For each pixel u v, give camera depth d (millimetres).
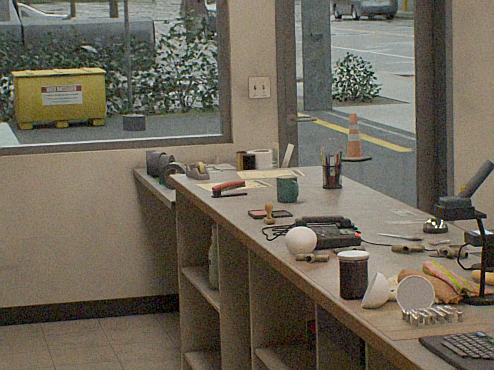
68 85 17595
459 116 7852
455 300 3662
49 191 7405
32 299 7462
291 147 6564
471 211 3616
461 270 4091
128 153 7470
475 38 7811
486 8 7801
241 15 7504
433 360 3148
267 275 4891
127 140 7521
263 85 7575
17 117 17705
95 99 17694
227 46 7571
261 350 4882
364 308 3655
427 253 4355
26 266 7431
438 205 3648
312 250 4385
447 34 7764
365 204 5325
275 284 4902
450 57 7786
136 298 7581
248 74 7555
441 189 7976
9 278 7420
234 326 5465
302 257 4277
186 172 6232
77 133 16974
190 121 18001
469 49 7812
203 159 7564
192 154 7547
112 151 7450
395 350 3256
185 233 6341
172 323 7383
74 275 7494
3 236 7383
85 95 17659
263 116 7605
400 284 3610
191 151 7543
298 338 4947
